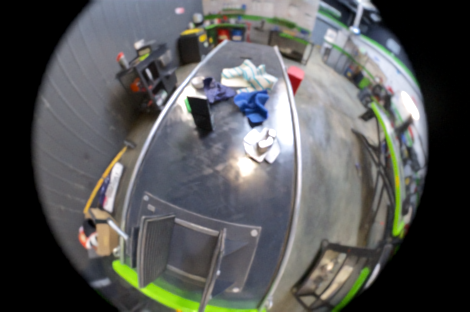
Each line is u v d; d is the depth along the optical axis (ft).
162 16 3.326
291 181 1.202
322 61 10.986
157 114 5.233
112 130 3.656
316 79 7.352
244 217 1.042
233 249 0.690
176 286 0.531
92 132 2.460
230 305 0.396
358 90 8.594
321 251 2.197
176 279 0.601
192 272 0.684
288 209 1.055
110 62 2.263
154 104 4.462
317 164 3.982
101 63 1.819
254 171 1.271
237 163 1.316
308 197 3.404
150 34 3.548
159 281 0.521
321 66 9.538
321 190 3.468
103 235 1.482
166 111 1.644
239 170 1.278
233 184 1.208
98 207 2.470
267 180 1.220
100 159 3.025
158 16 3.078
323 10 7.485
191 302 0.374
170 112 1.690
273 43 9.109
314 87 6.627
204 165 1.304
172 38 5.414
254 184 1.204
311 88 6.501
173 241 0.866
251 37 9.135
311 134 4.659
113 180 3.218
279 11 5.377
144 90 3.771
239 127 1.539
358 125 5.166
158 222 0.664
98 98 2.409
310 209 3.180
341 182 3.501
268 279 0.632
